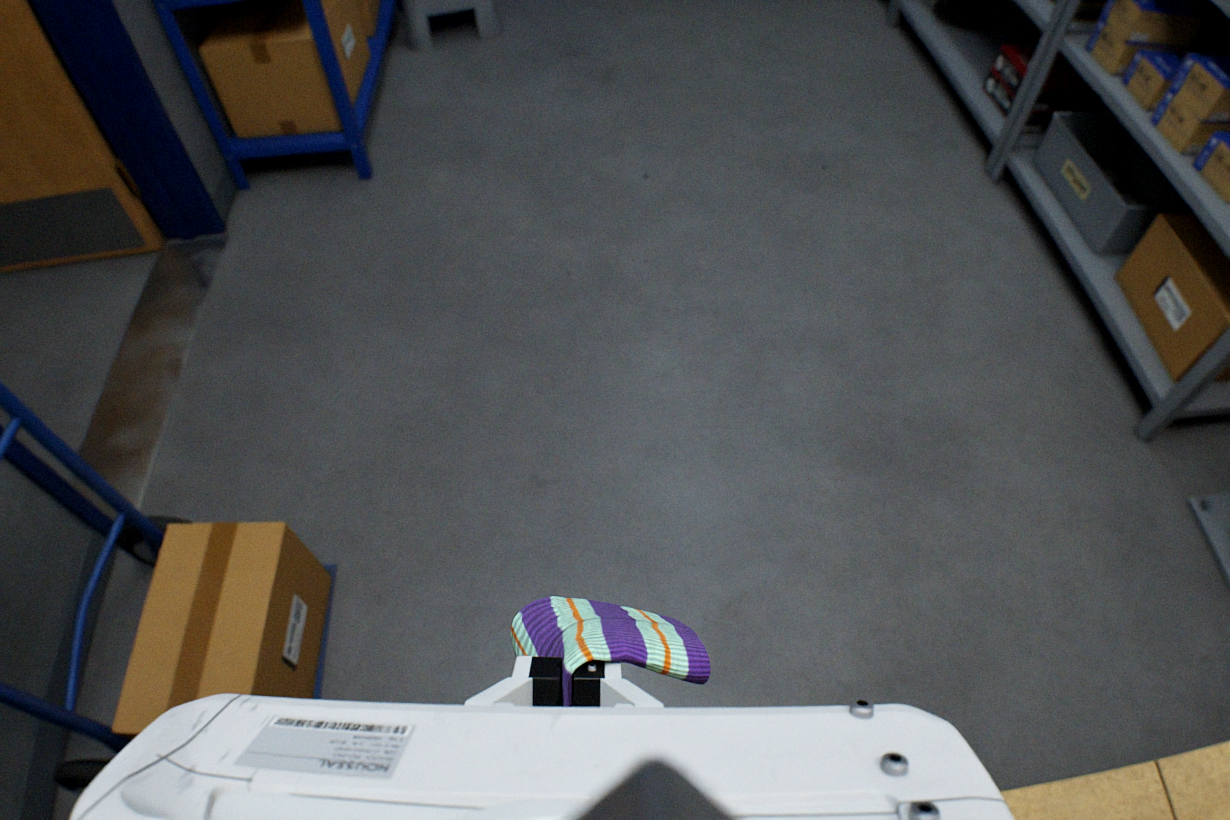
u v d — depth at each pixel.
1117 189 1.971
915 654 1.343
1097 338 1.796
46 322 1.872
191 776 0.144
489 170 2.210
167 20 1.723
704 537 1.491
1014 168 2.040
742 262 1.963
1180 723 1.239
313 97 2.013
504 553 1.475
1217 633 1.337
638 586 1.431
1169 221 1.565
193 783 0.142
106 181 1.802
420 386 1.728
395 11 2.842
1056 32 1.764
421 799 0.146
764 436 1.634
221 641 1.105
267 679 1.120
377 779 0.149
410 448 1.625
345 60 2.108
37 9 1.454
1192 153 1.459
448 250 2.003
